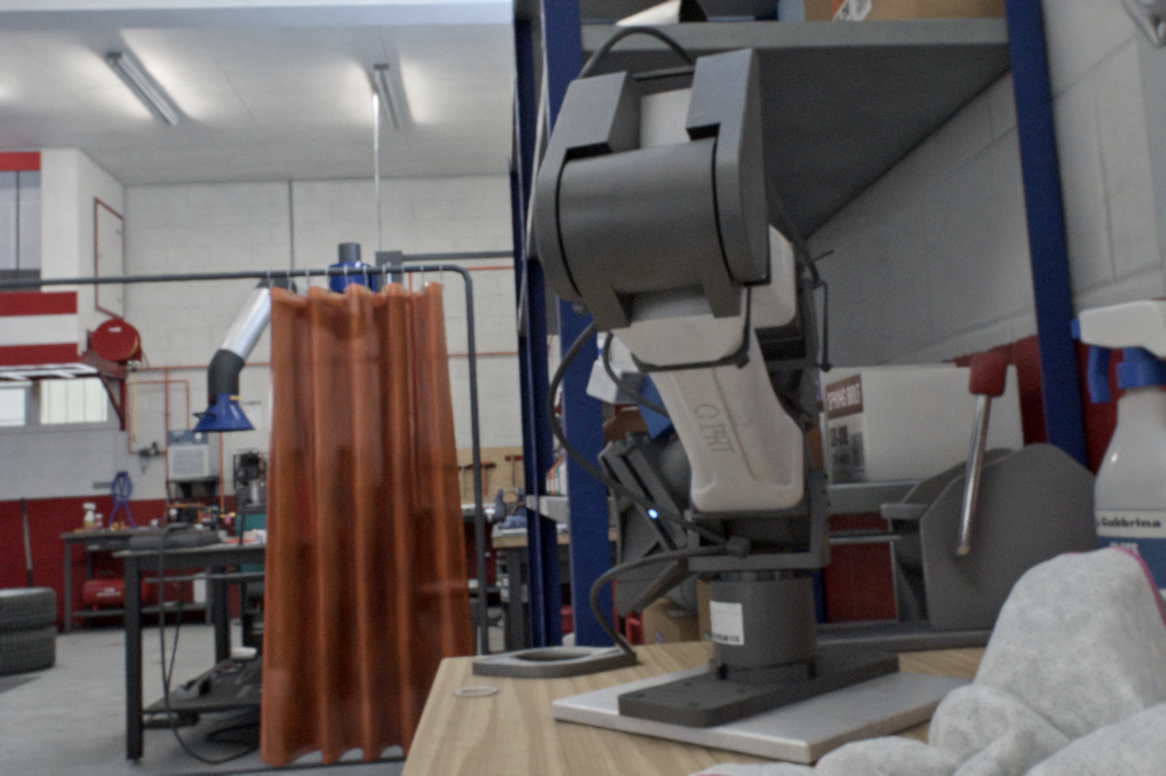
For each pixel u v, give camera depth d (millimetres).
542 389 1895
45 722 5409
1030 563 842
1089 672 352
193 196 10347
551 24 1010
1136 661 356
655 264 444
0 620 7046
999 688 376
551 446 1886
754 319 647
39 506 9968
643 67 1059
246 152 9539
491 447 10293
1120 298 952
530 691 738
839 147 1351
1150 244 906
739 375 515
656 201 433
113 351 9183
